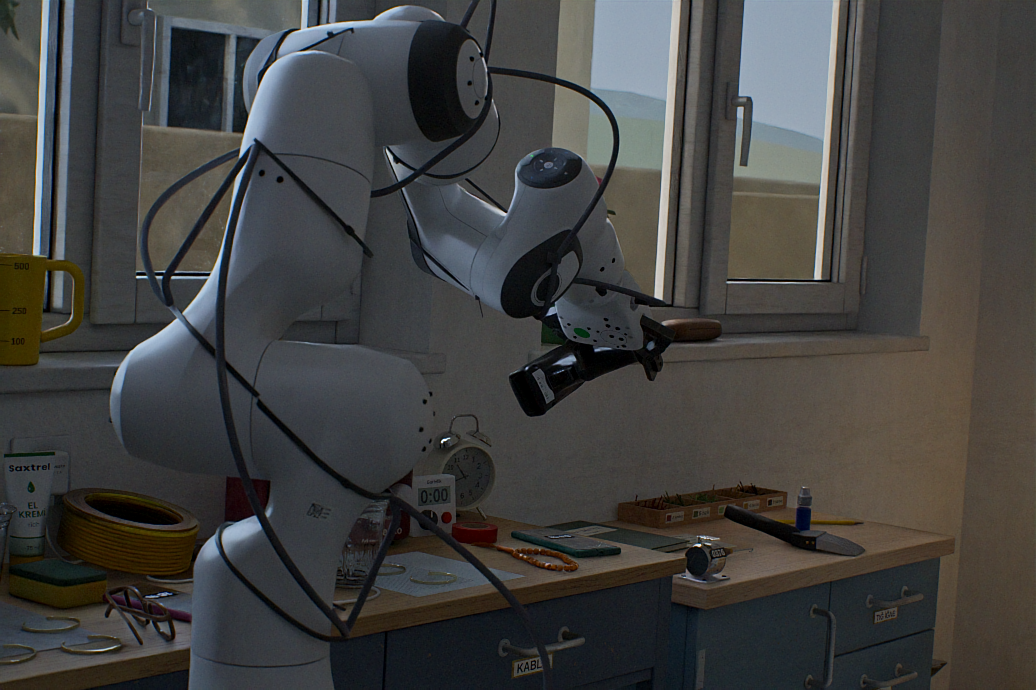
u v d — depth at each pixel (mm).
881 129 3787
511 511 2822
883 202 3788
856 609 2854
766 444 3346
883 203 3788
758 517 2890
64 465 2148
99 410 2222
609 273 1987
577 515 2946
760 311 3509
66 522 2098
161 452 1402
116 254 2368
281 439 1373
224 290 1331
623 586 2327
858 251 3762
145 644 1789
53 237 2350
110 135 2343
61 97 2332
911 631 2997
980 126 3855
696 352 3132
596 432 2963
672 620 2554
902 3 3747
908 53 3741
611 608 2312
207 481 2360
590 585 2259
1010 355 3874
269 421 1372
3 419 2121
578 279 1965
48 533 2183
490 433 2768
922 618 3021
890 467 3700
